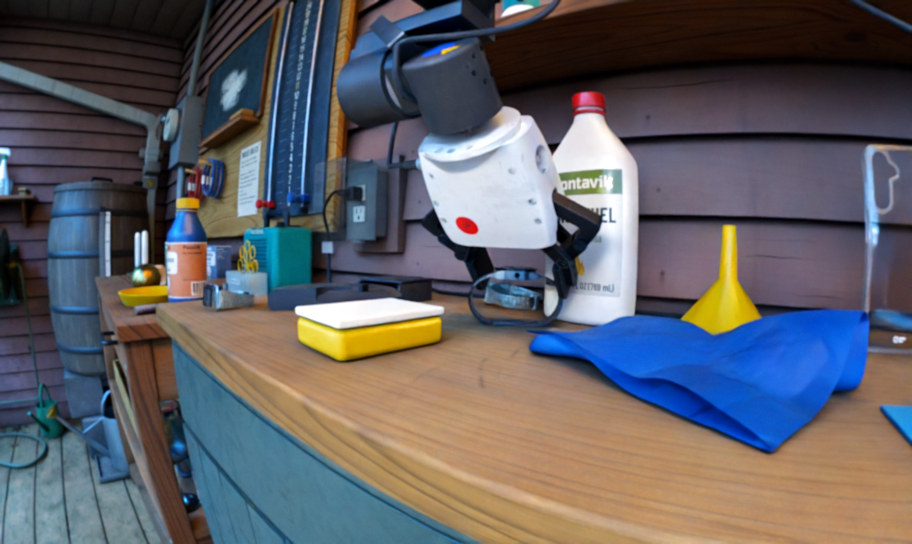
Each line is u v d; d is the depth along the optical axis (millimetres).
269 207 925
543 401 183
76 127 1468
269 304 412
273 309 414
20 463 936
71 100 1375
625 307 356
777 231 367
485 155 262
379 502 169
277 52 957
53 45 1233
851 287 302
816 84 310
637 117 460
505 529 110
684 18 309
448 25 236
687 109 418
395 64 237
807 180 334
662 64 433
